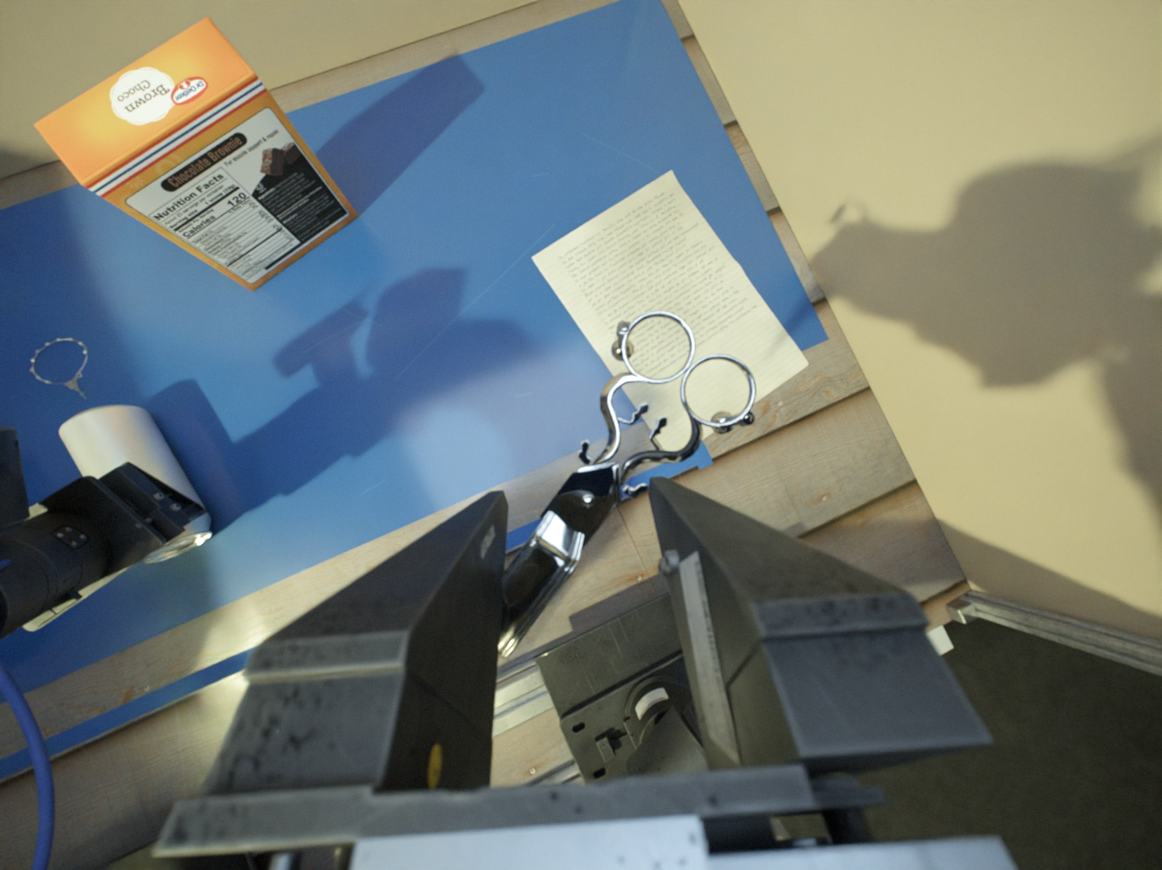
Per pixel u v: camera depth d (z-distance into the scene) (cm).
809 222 50.4
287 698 6.3
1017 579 44.2
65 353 46.8
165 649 44.7
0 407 45.9
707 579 8.9
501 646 14.2
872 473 50.9
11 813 42.4
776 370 51.3
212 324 48.0
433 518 47.5
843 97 40.7
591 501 15.8
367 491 47.2
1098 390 31.9
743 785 5.0
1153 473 30.9
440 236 50.5
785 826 122.6
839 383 51.8
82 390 46.6
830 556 7.9
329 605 7.8
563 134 52.7
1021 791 127.3
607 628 42.9
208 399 47.2
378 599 7.8
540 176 52.0
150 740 43.8
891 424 51.2
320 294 49.1
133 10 40.3
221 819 5.1
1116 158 26.5
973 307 37.6
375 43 51.3
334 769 5.7
